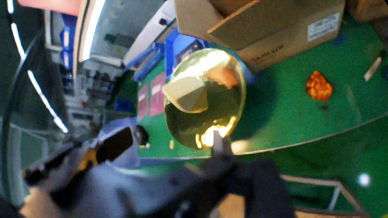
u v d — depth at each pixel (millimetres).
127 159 833
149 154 703
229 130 260
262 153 948
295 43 202
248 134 330
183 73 392
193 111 341
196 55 359
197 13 243
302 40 188
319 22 126
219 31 139
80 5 239
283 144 258
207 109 309
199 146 313
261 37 196
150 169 2204
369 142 277
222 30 138
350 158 394
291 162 757
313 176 599
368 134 293
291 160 761
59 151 58
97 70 3599
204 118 312
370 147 262
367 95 96
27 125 1545
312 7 95
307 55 219
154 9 2292
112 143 93
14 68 852
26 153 1596
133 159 869
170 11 518
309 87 209
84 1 219
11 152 875
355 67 118
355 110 125
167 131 597
